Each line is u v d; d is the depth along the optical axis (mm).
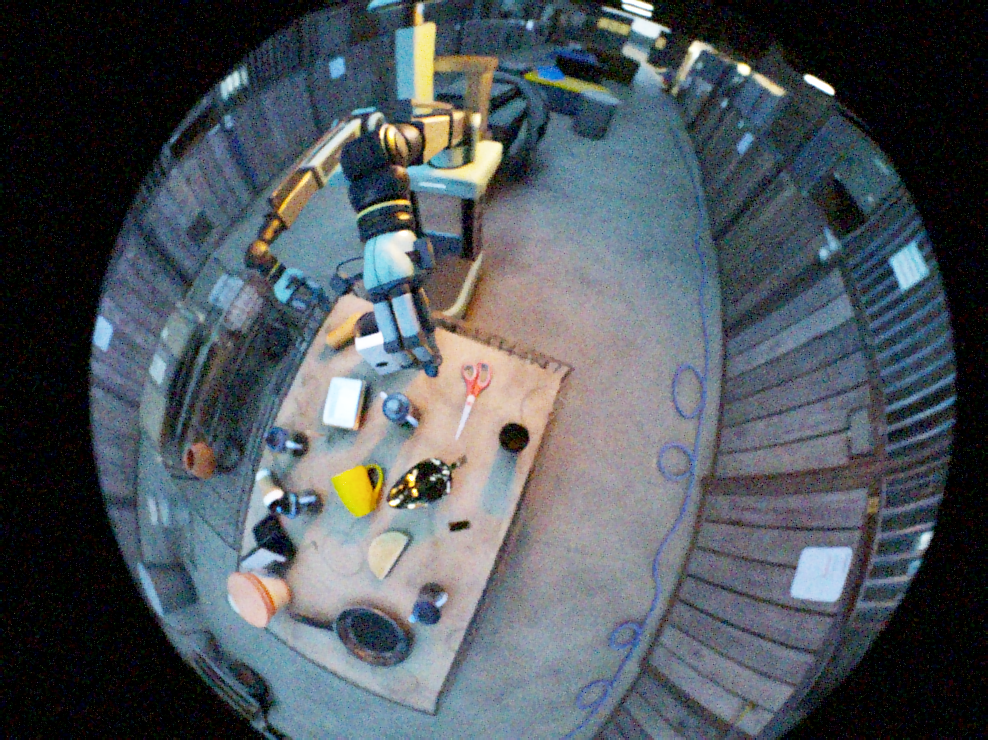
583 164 2293
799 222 1129
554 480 1483
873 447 523
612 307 1828
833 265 857
